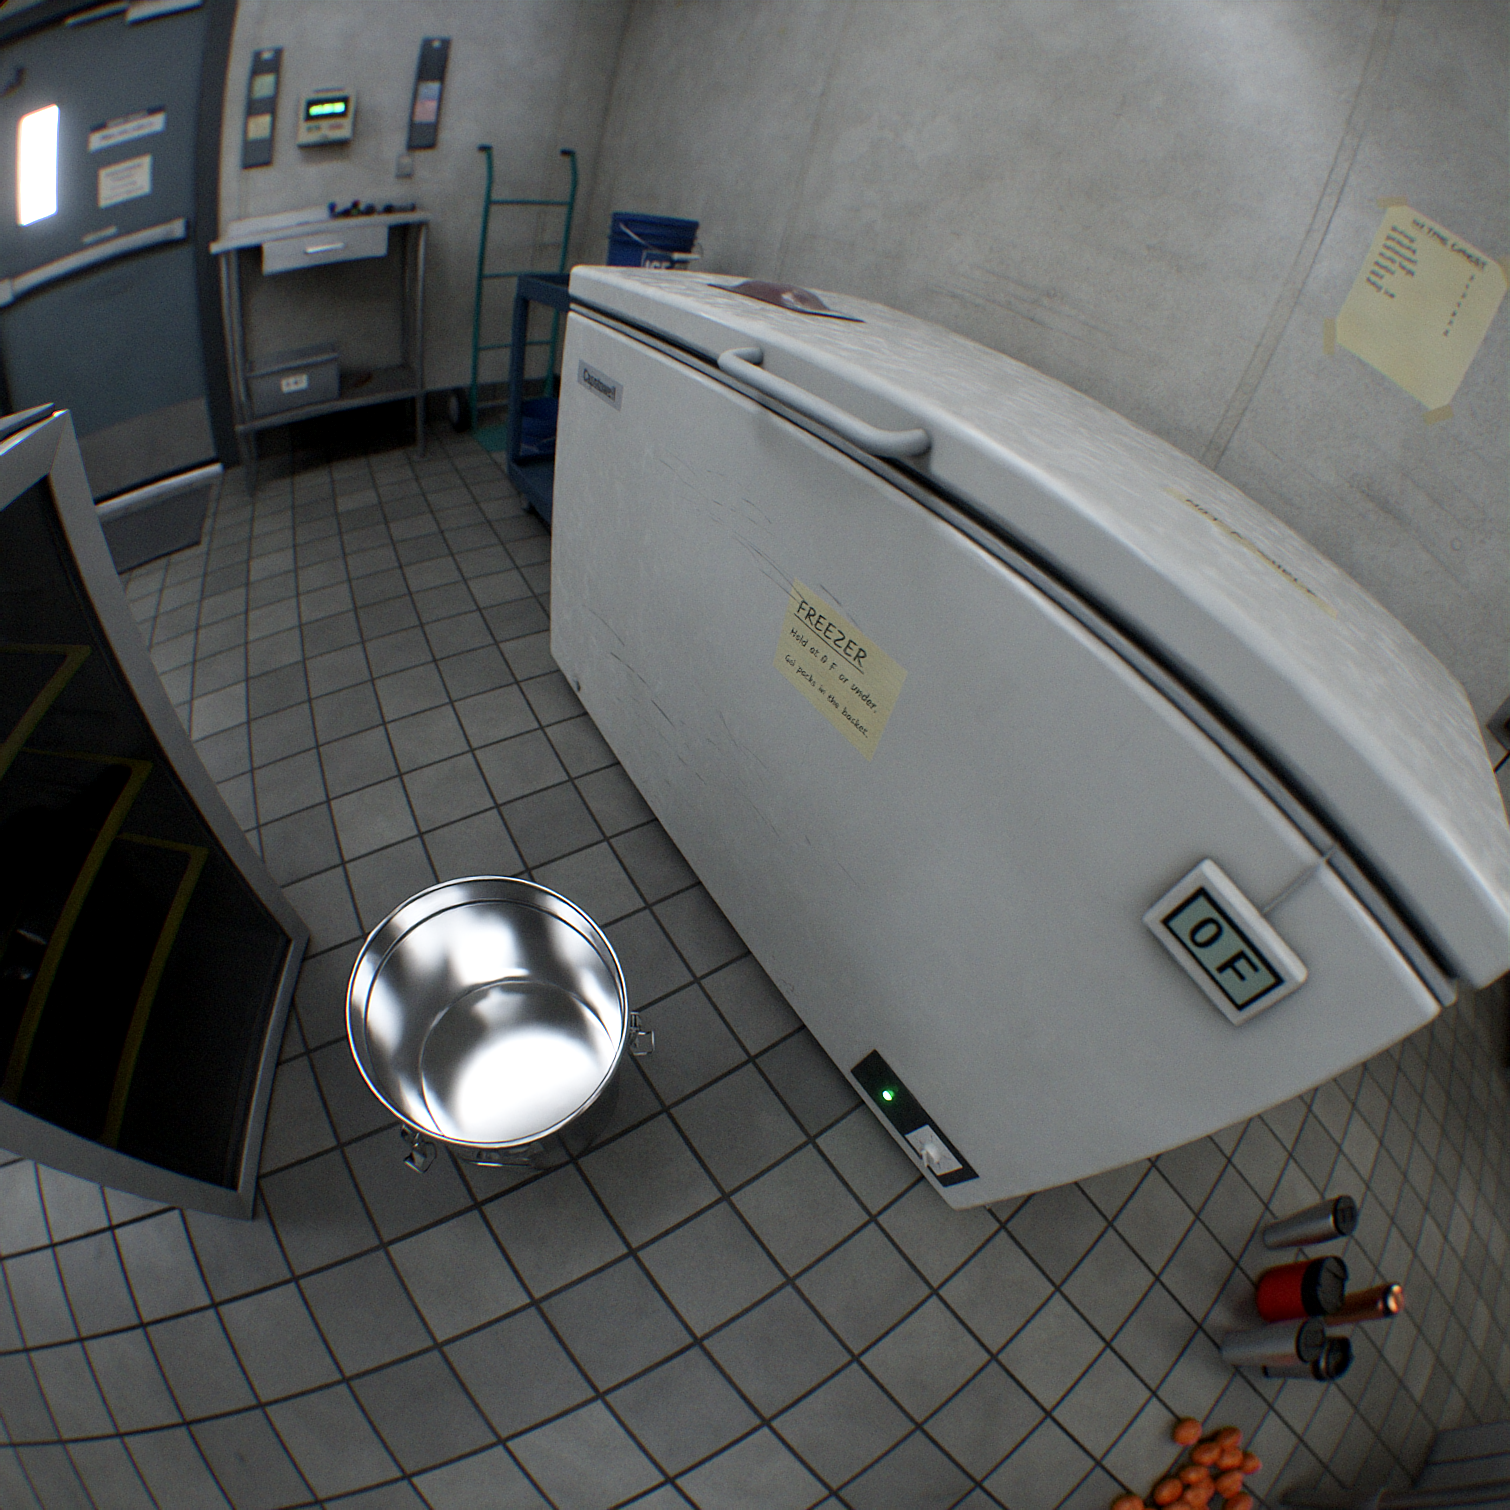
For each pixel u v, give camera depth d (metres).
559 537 1.084
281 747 1.059
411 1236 0.606
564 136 1.619
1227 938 0.339
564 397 0.902
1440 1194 0.817
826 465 0.522
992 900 0.532
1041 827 0.467
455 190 1.574
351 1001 0.551
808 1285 0.690
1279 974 0.312
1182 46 0.436
